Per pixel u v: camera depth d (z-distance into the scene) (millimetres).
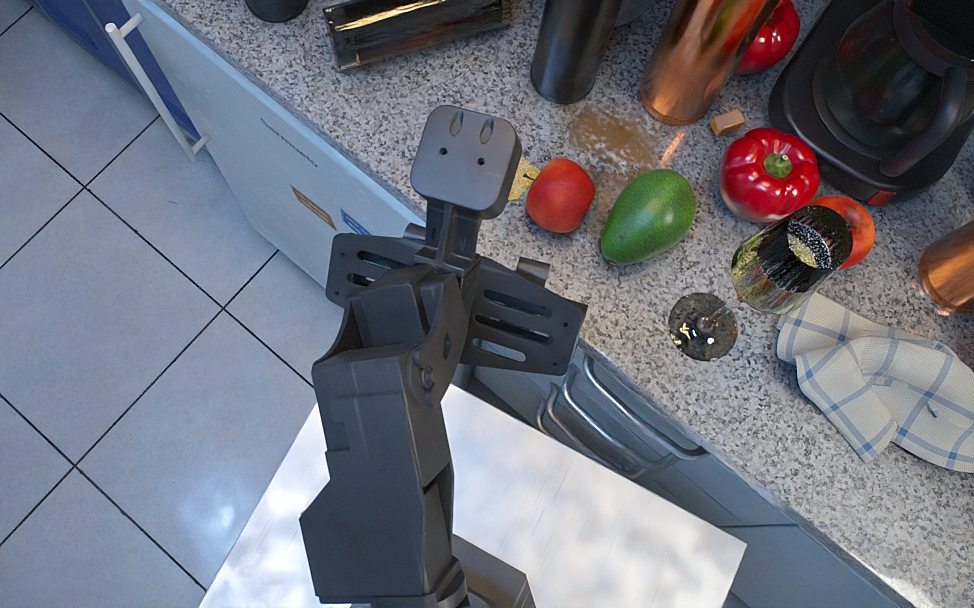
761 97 834
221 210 1738
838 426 740
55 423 1606
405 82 825
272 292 1692
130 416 1614
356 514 367
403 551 362
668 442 834
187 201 1741
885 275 785
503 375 1325
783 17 777
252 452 1603
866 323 766
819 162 784
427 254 427
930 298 780
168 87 1484
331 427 368
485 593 841
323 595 381
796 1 866
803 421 744
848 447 739
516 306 469
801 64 800
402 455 354
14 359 1638
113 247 1708
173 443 1603
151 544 1551
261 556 853
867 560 713
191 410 1621
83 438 1600
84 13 1486
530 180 798
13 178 1743
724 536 873
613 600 852
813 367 725
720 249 787
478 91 825
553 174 729
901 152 695
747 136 755
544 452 891
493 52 838
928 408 719
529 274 487
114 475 1583
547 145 811
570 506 876
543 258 779
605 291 772
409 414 354
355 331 415
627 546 867
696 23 678
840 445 739
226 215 1735
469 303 453
